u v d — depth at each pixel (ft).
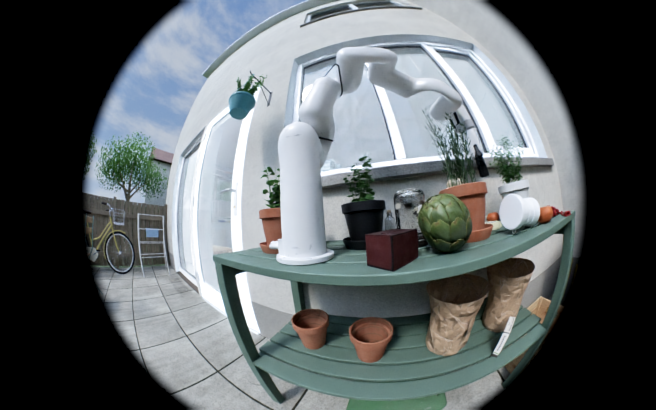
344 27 2.615
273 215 1.154
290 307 2.051
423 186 1.673
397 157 2.075
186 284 3.599
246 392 0.595
